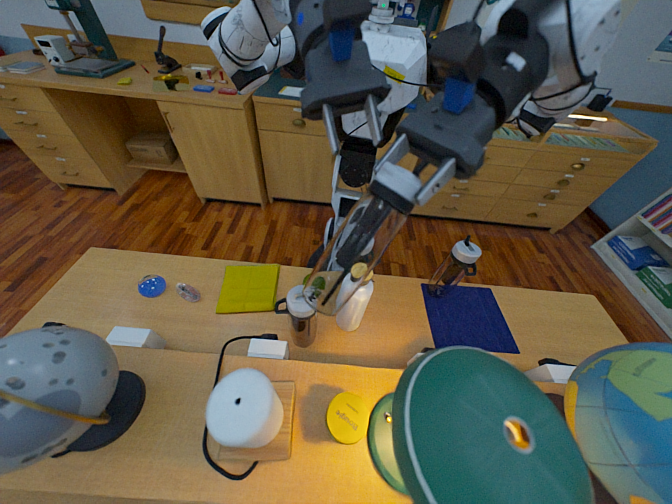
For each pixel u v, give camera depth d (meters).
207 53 1.829
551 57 0.281
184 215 2.063
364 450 0.436
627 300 1.863
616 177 1.808
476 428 0.214
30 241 1.760
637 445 0.280
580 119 1.924
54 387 0.289
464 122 0.278
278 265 0.839
